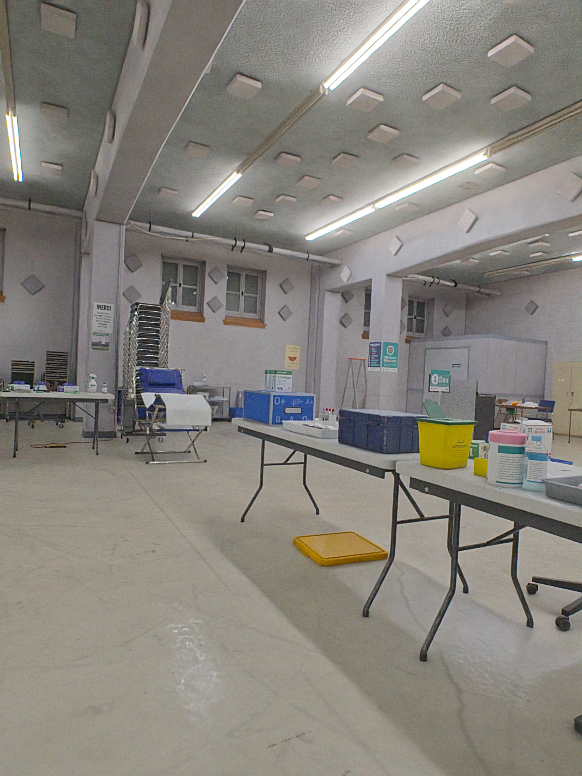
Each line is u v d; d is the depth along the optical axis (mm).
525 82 4838
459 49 4414
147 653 1784
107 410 7397
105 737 1359
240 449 6918
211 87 5206
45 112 5732
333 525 3497
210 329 11149
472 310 14752
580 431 11216
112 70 4981
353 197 8147
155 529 3207
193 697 1552
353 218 8771
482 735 1441
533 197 6856
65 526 3169
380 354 9844
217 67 4858
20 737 1340
